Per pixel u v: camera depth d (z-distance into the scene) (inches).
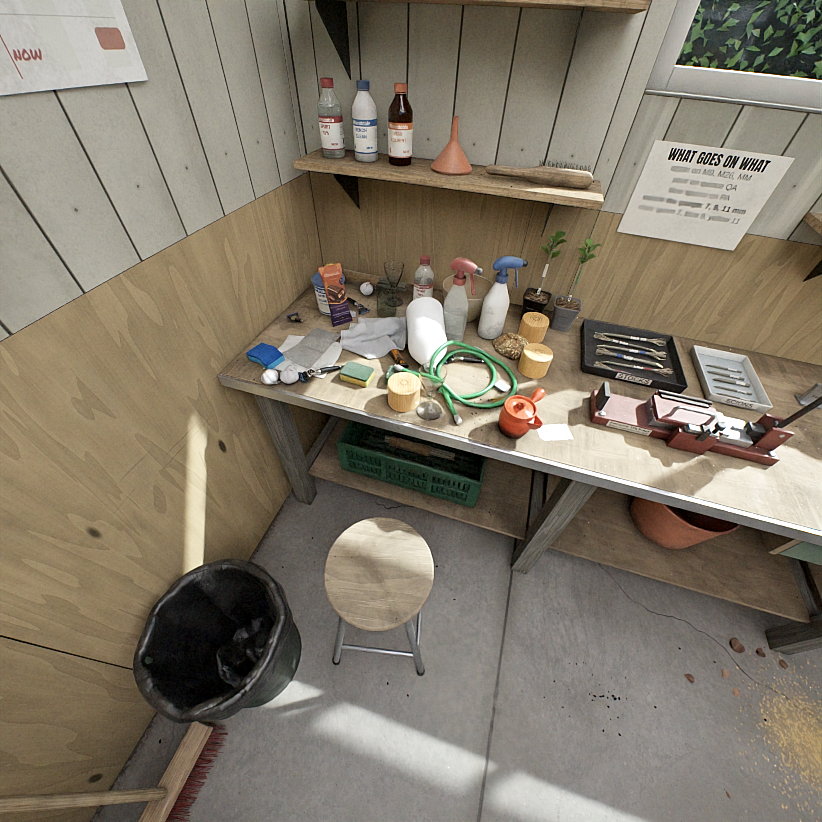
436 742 45.87
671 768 44.56
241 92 36.07
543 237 47.15
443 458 64.85
